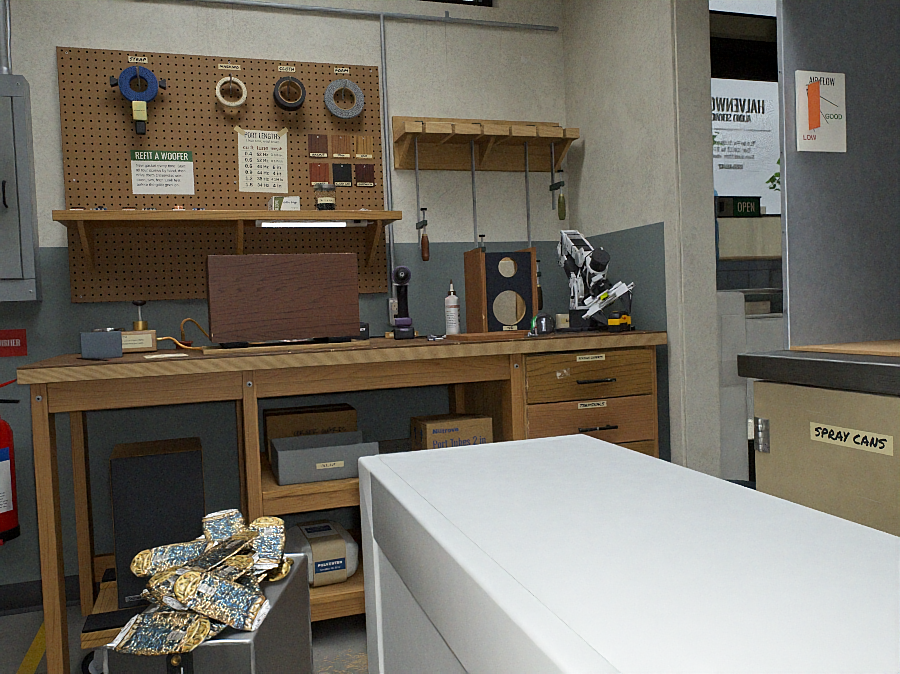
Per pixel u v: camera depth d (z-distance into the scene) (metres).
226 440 2.714
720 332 2.752
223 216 2.418
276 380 2.103
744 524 0.670
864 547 0.597
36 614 2.498
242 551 1.248
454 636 0.635
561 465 0.942
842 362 0.950
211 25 2.664
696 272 2.418
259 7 2.714
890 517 0.917
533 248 2.575
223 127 2.658
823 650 0.430
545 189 3.083
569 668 0.424
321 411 2.556
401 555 0.816
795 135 1.136
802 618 0.473
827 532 0.638
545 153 3.056
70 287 2.519
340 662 2.071
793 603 0.496
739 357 1.131
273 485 2.178
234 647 1.031
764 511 0.707
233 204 2.675
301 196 2.749
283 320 2.202
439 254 2.948
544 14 3.063
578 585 0.544
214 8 2.666
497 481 0.873
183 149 2.619
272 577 1.257
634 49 2.599
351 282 2.266
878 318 1.196
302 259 2.216
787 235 1.136
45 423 1.921
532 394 2.309
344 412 2.552
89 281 2.536
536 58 3.056
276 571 1.270
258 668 1.055
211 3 2.662
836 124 1.150
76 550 2.569
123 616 2.062
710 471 2.453
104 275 2.550
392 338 2.719
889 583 0.523
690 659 0.426
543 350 2.313
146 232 2.588
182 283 2.628
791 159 1.135
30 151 2.449
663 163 2.448
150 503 2.129
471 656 0.592
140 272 2.585
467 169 2.953
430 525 0.710
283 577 1.264
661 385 2.546
